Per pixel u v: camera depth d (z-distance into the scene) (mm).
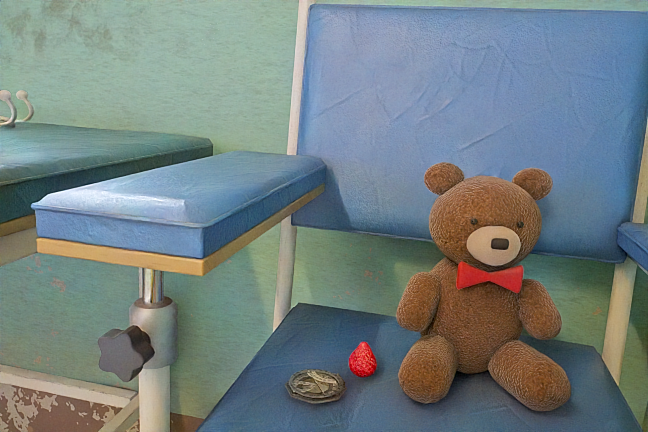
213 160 623
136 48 953
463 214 563
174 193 419
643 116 651
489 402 584
